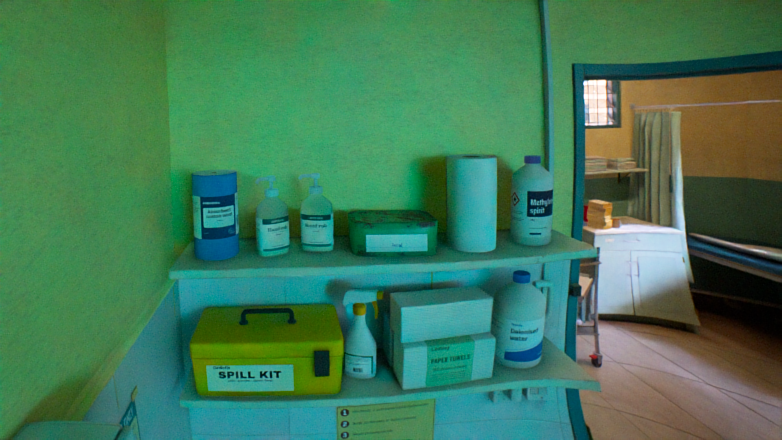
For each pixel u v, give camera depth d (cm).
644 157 366.4
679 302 338.3
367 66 111.1
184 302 113.3
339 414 113.7
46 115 54.4
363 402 91.1
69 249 58.9
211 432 114.8
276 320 102.5
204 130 112.5
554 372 92.5
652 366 294.2
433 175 112.0
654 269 337.6
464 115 111.1
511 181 111.6
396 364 97.5
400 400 91.0
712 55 109.4
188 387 97.0
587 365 285.5
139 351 81.1
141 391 79.7
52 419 49.6
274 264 92.1
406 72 111.0
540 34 109.8
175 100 112.3
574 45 109.8
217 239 95.8
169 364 100.6
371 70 111.1
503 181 111.7
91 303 64.8
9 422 42.5
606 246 337.7
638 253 337.5
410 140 111.6
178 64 111.8
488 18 110.1
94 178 68.3
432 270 89.6
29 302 47.5
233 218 98.1
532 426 113.2
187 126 112.5
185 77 111.9
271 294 112.8
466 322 95.6
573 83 110.0
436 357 92.3
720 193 378.8
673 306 338.5
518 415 113.2
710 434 255.6
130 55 85.9
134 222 85.4
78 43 63.7
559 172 111.3
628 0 108.9
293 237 112.1
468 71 110.7
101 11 72.6
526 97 110.7
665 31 109.2
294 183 112.4
